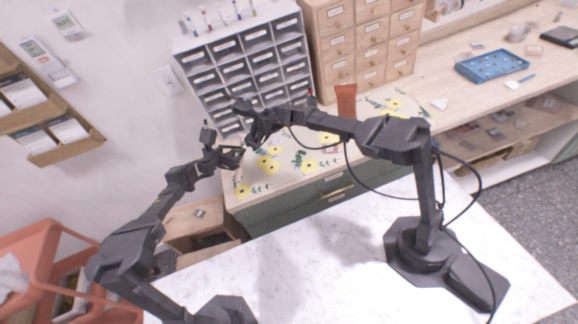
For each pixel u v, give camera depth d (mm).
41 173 1132
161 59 949
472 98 943
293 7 824
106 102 999
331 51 917
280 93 1081
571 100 1326
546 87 908
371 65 988
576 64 941
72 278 1320
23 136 978
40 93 879
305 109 628
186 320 514
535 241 1385
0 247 1170
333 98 1072
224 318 646
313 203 1033
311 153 938
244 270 797
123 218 1491
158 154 1246
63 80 874
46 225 1179
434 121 910
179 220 1367
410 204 819
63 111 921
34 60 818
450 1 1028
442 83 1029
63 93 932
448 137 1351
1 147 1002
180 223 1353
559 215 1441
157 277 1720
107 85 957
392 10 876
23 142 988
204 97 1028
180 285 810
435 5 1123
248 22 824
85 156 1137
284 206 984
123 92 992
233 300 738
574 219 1413
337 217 844
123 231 474
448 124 891
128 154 1195
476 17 1212
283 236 842
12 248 1165
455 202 792
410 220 704
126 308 1318
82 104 978
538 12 1200
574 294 1212
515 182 1614
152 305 465
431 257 635
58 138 1010
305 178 872
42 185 1176
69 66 878
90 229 1475
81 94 952
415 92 1029
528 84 929
